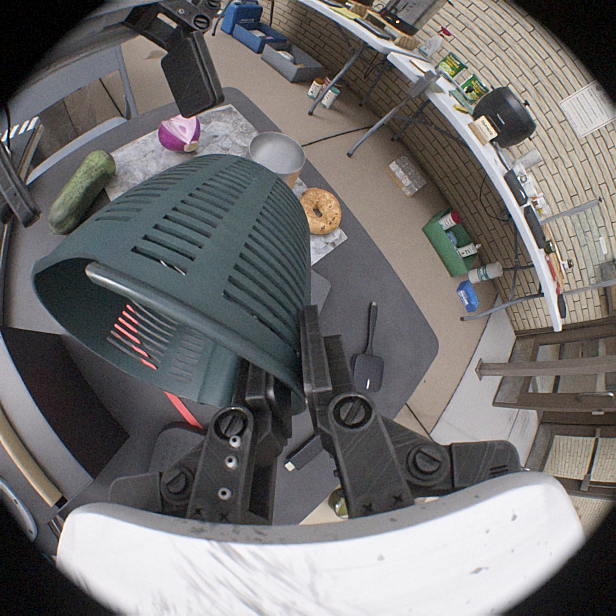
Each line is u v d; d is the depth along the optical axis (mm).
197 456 52
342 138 1476
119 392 248
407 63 776
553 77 557
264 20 1489
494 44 685
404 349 439
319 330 77
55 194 232
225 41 1268
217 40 1239
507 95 683
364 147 1547
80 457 129
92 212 261
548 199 1161
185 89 79
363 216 1398
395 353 429
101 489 201
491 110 797
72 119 484
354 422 52
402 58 776
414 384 437
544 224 1068
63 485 107
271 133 283
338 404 59
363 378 372
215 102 82
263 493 57
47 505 88
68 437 132
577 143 730
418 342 457
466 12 604
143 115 307
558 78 532
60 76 221
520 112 687
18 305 192
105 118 843
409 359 441
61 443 118
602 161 635
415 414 1316
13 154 153
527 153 970
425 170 1822
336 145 1436
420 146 1711
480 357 1688
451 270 1619
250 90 1256
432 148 1648
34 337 162
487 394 1680
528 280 1665
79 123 535
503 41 620
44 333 187
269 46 1223
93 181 233
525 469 1928
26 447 97
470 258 1661
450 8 646
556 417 2115
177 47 59
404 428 53
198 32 54
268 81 1334
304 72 1354
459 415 1488
